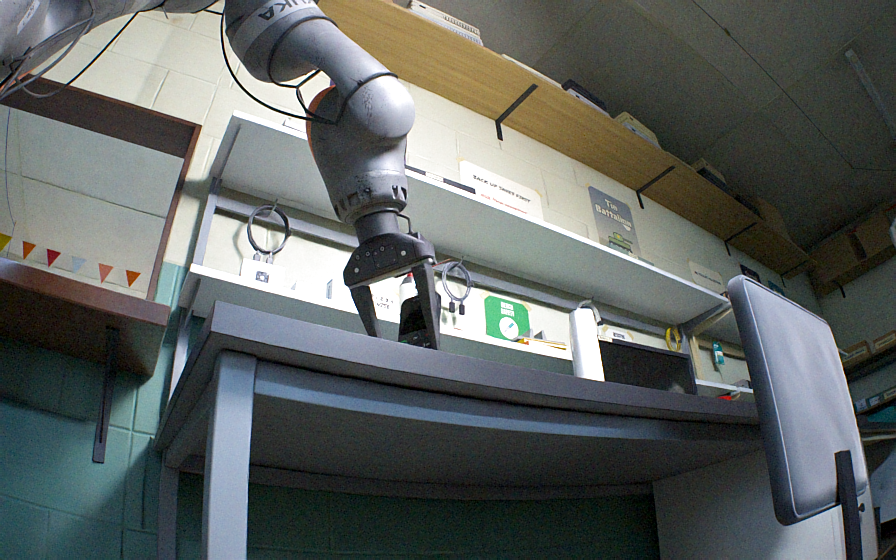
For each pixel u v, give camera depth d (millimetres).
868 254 3255
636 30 2213
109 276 3841
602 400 660
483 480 1188
